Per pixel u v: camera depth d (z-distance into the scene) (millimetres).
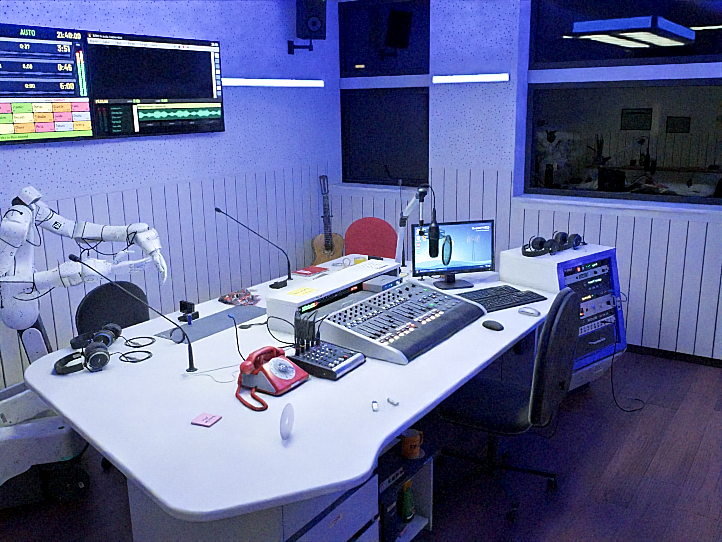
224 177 5244
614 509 3151
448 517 3112
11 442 3137
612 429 3910
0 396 3365
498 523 3062
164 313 4909
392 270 3939
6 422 3242
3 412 3228
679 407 4171
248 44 5283
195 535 2314
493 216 5474
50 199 4083
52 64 3908
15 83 3746
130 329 3402
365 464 2097
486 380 3427
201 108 4860
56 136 3980
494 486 3355
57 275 3012
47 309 4152
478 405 3144
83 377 2809
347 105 6338
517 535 2975
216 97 4965
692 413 4089
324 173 6268
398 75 5940
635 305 4992
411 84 5874
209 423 2365
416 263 3996
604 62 4977
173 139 4793
